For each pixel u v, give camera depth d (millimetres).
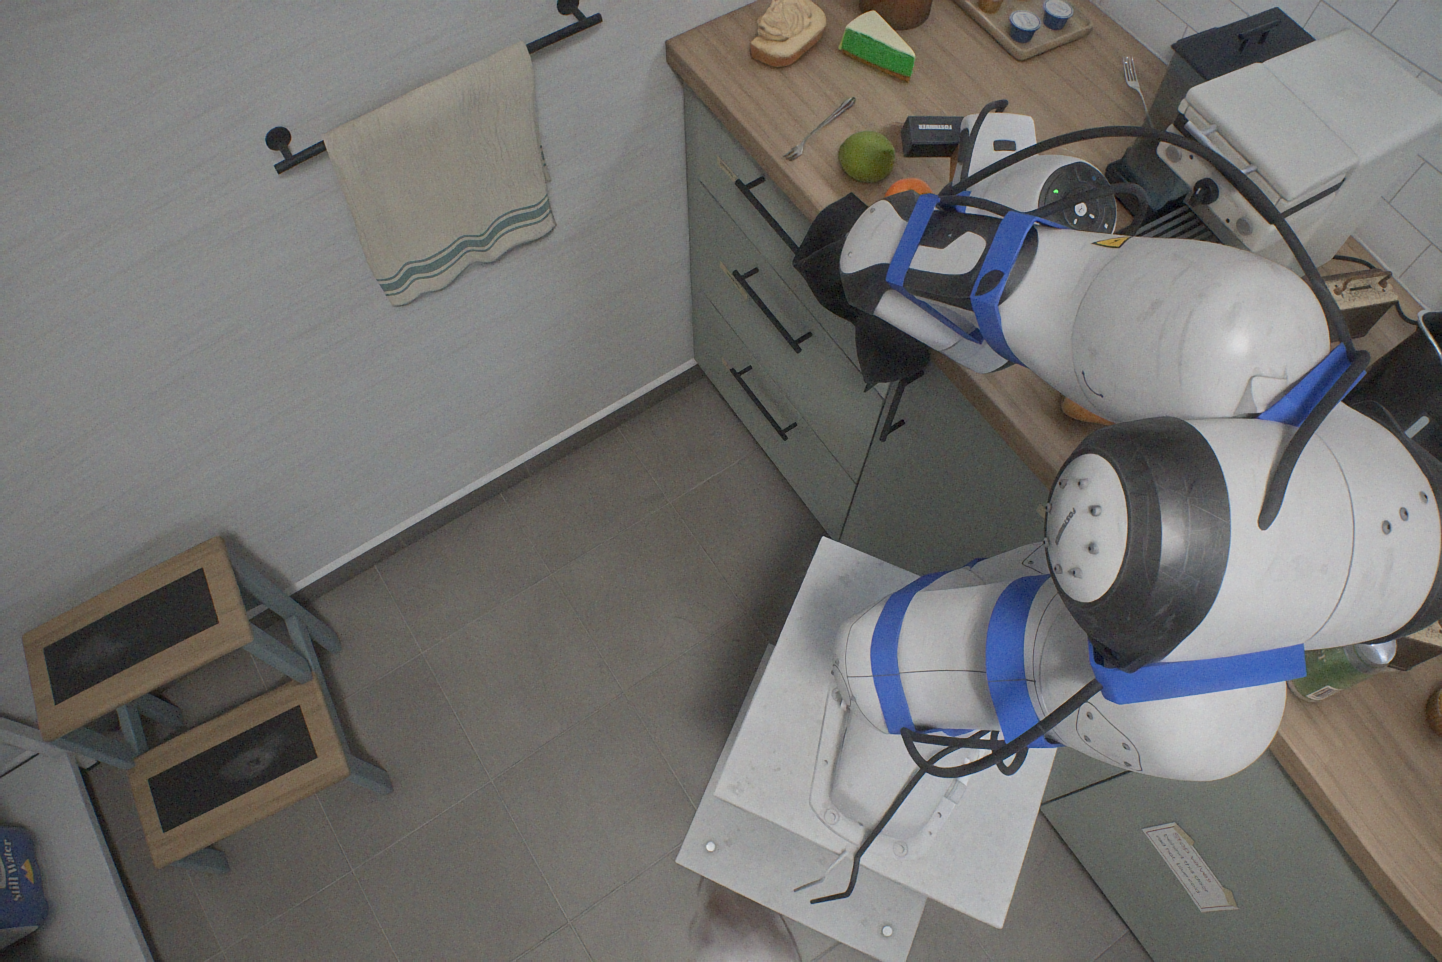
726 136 1318
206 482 1432
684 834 1704
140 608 1350
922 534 1446
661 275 1721
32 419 1115
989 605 625
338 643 1831
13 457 1138
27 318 1001
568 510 1971
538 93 1228
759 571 1917
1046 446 1021
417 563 1918
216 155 1010
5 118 827
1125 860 1421
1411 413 877
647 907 1653
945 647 646
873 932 1626
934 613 666
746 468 2015
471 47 1110
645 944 1628
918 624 672
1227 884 1170
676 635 1859
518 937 1630
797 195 1186
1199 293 434
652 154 1453
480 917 1643
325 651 1840
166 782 1480
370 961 1607
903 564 1579
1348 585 380
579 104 1286
